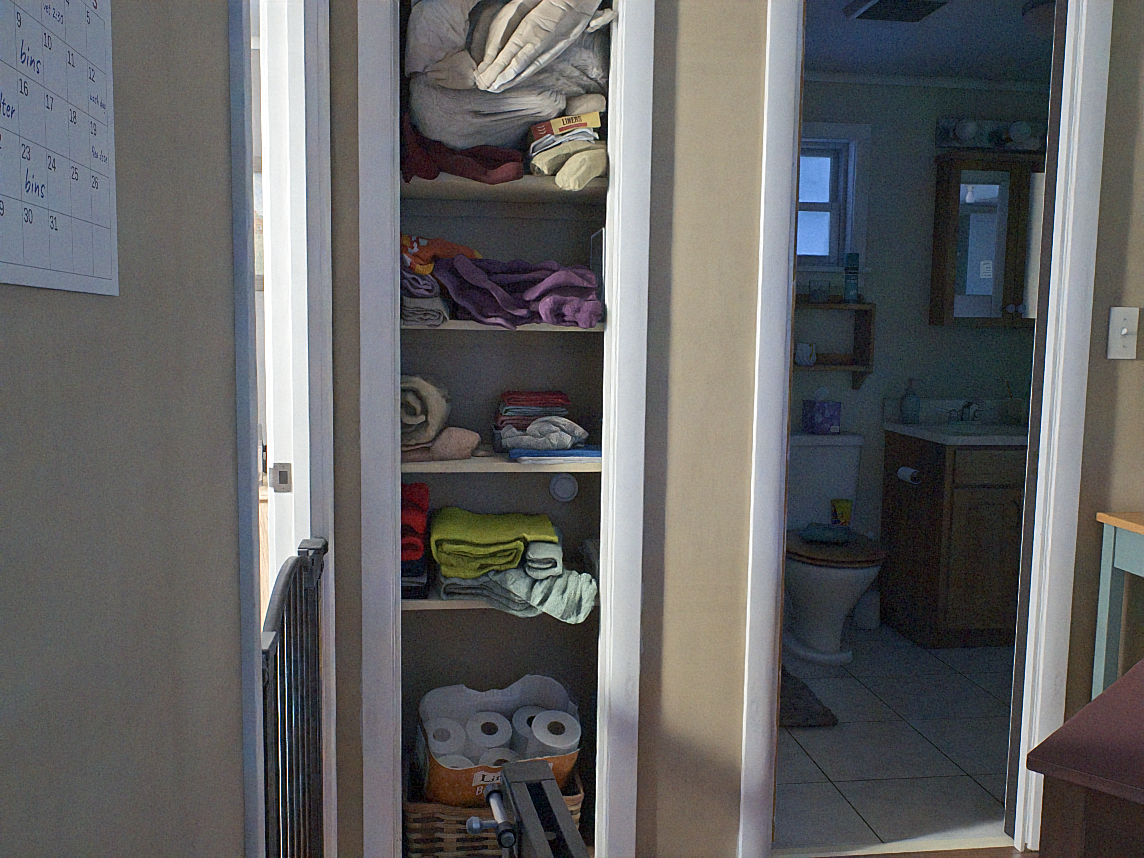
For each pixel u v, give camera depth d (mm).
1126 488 2322
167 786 851
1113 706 1199
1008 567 3780
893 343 4204
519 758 2419
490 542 2236
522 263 2192
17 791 547
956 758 2902
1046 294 2306
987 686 3489
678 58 2082
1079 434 2275
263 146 1910
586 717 2669
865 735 3055
